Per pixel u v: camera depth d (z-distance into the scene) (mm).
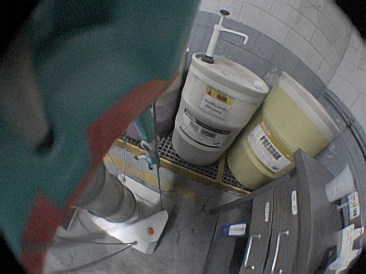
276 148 658
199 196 1051
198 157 949
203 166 1104
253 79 719
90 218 695
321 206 186
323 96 634
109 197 241
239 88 486
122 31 67
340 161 394
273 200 357
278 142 635
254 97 527
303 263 100
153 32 83
